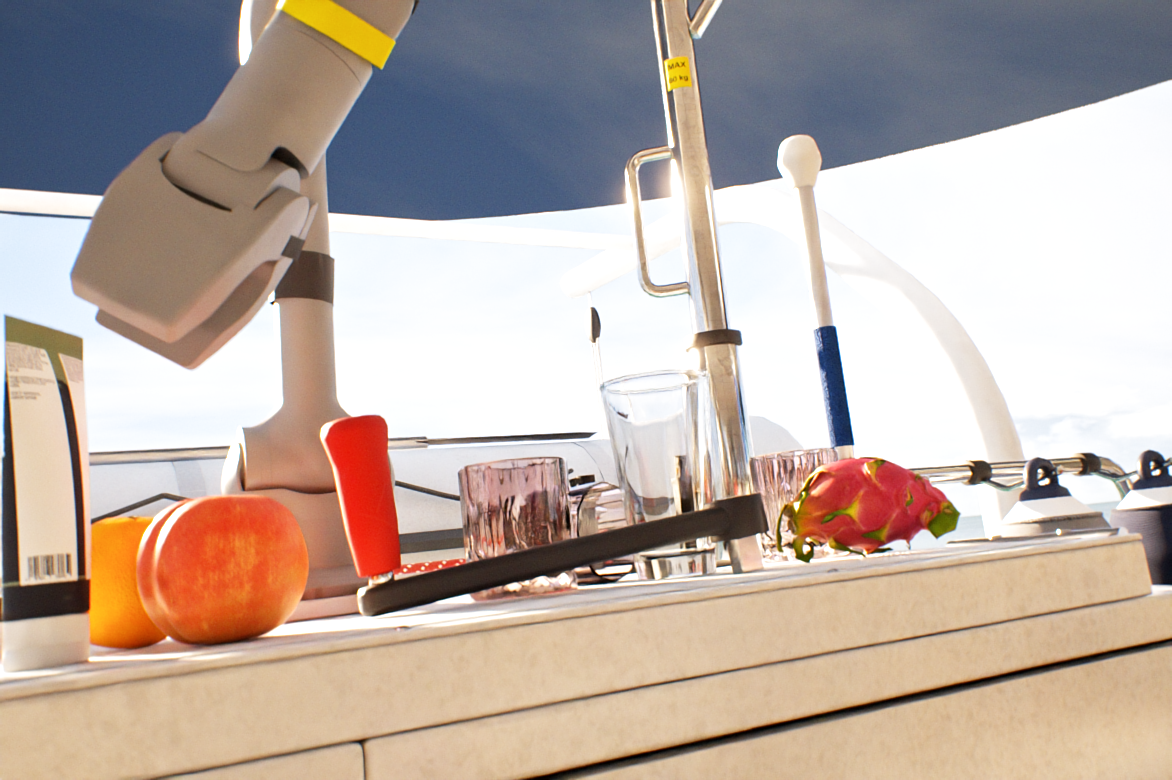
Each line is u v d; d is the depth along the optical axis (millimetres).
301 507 739
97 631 526
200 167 550
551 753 464
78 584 466
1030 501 1323
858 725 551
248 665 416
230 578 471
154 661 422
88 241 519
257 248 547
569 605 517
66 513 467
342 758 421
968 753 584
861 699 556
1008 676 630
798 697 536
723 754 507
